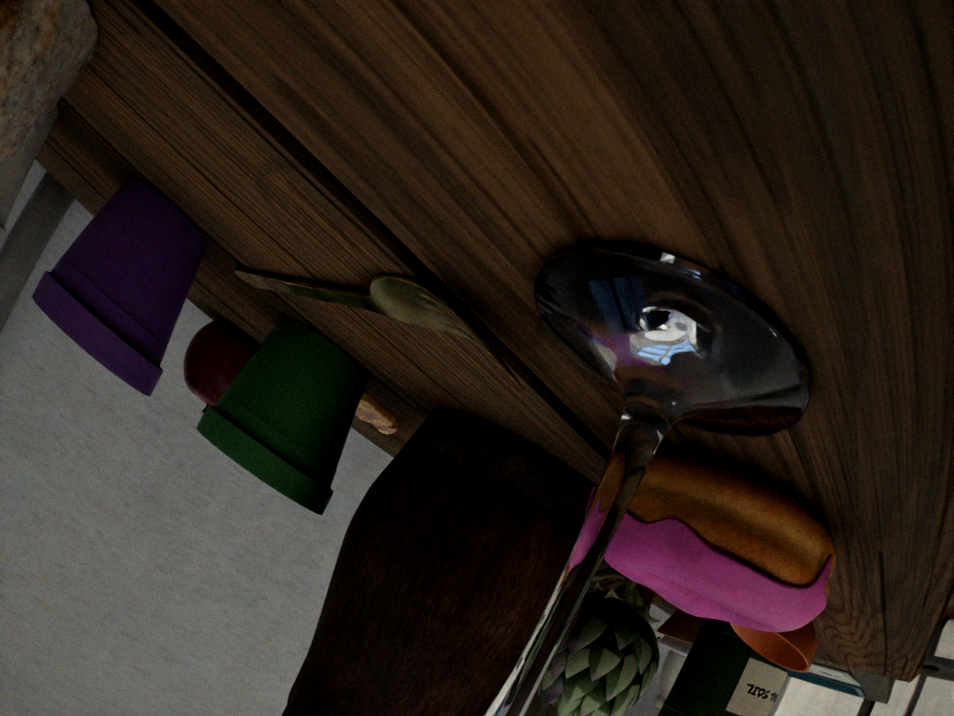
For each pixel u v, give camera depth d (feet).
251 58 0.365
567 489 0.890
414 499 0.864
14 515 1.449
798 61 0.179
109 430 1.728
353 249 0.591
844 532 0.552
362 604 0.816
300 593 2.265
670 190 0.289
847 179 0.210
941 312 0.228
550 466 0.889
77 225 1.582
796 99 0.195
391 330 0.772
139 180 0.806
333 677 0.787
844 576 0.692
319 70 0.346
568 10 0.221
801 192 0.235
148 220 0.792
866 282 0.252
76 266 0.726
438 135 0.352
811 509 0.548
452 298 0.588
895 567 0.555
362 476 2.440
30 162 0.699
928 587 0.549
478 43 0.265
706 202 0.281
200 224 0.834
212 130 0.504
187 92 0.455
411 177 0.414
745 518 0.511
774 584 0.480
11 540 1.432
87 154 0.873
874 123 0.177
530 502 0.857
